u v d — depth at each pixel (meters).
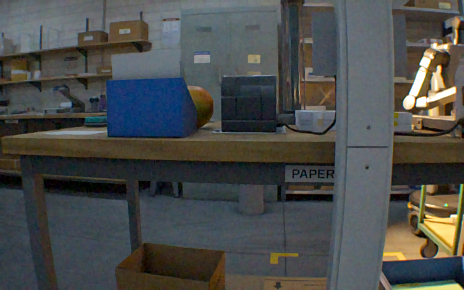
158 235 2.325
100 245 2.106
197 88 0.895
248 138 0.646
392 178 0.605
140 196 3.351
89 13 3.801
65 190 3.500
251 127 0.748
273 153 0.605
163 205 3.056
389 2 0.483
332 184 0.625
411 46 2.858
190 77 3.171
